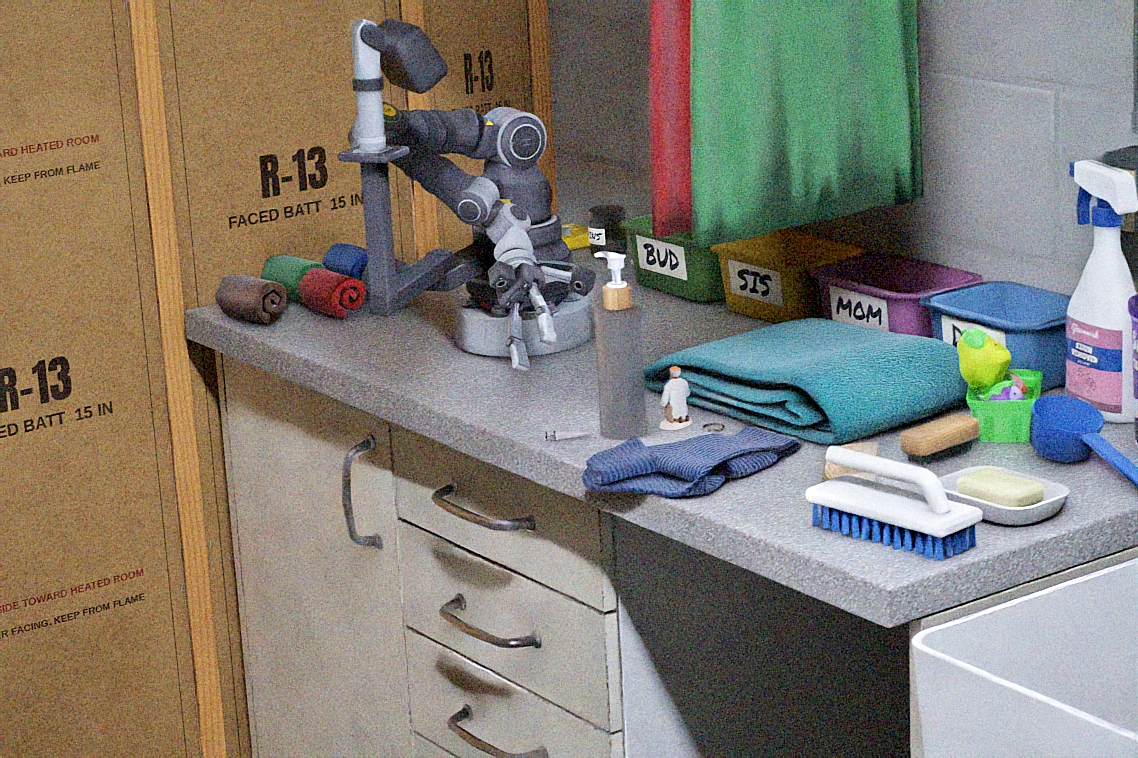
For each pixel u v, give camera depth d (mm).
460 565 2993
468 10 3586
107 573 3436
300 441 3274
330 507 3241
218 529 3523
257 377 3340
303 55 3449
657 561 2781
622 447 2648
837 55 2745
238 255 3453
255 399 3358
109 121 3307
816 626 2938
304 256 3513
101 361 3368
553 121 3701
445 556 3019
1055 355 2819
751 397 2753
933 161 3045
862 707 3007
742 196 2712
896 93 2797
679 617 2815
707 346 2866
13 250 3263
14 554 3352
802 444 2693
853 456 2414
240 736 3612
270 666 3486
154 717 3524
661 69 2711
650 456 2610
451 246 3649
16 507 3339
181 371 3435
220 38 3373
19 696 3398
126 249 3358
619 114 3561
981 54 2941
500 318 3079
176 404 3441
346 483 3101
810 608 2926
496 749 2929
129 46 3304
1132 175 2724
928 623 2315
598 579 2749
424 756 3165
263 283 3285
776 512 2489
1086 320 2705
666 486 2561
